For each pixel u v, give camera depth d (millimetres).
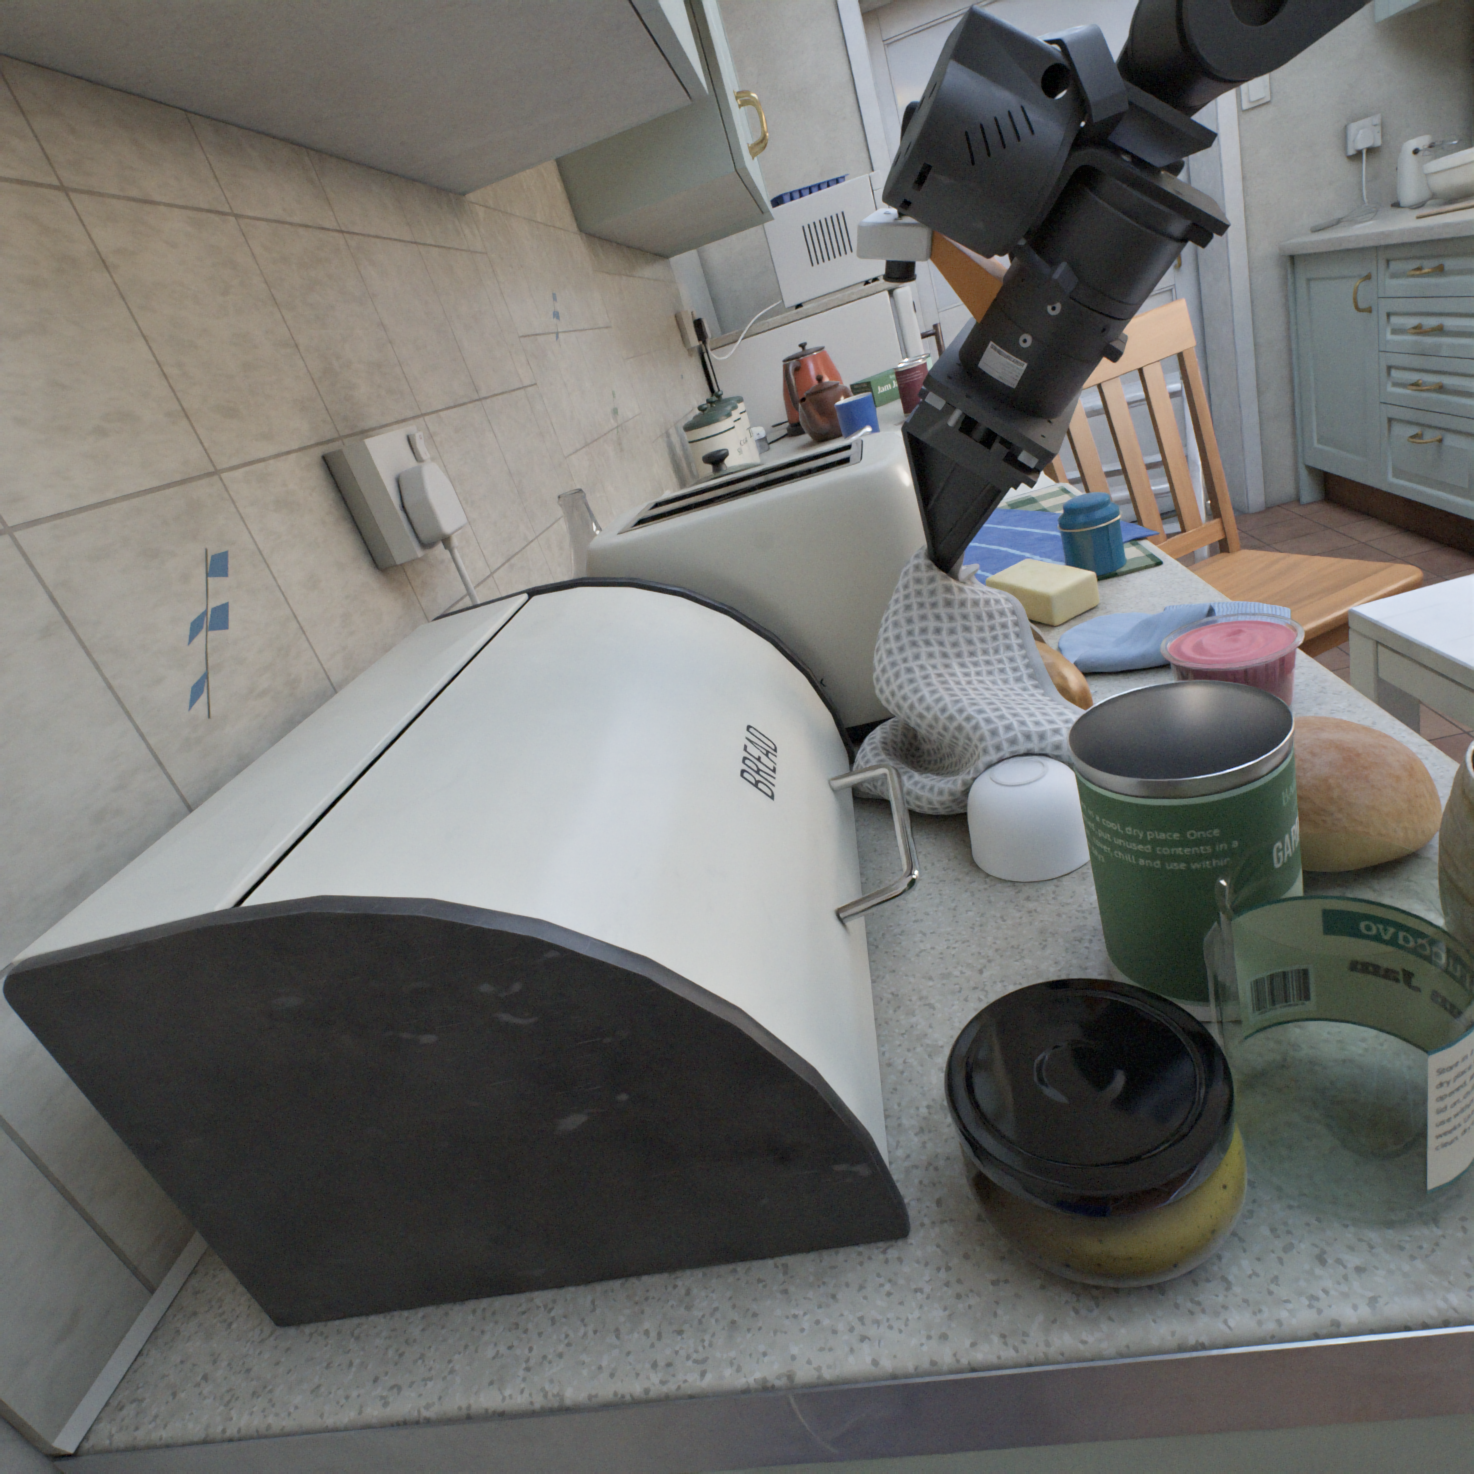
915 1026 385
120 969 271
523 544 957
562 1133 289
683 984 265
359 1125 294
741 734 441
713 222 2024
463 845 295
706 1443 286
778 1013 293
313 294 678
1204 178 3080
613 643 478
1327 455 3084
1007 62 356
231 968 268
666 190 1499
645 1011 264
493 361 1002
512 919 260
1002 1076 285
